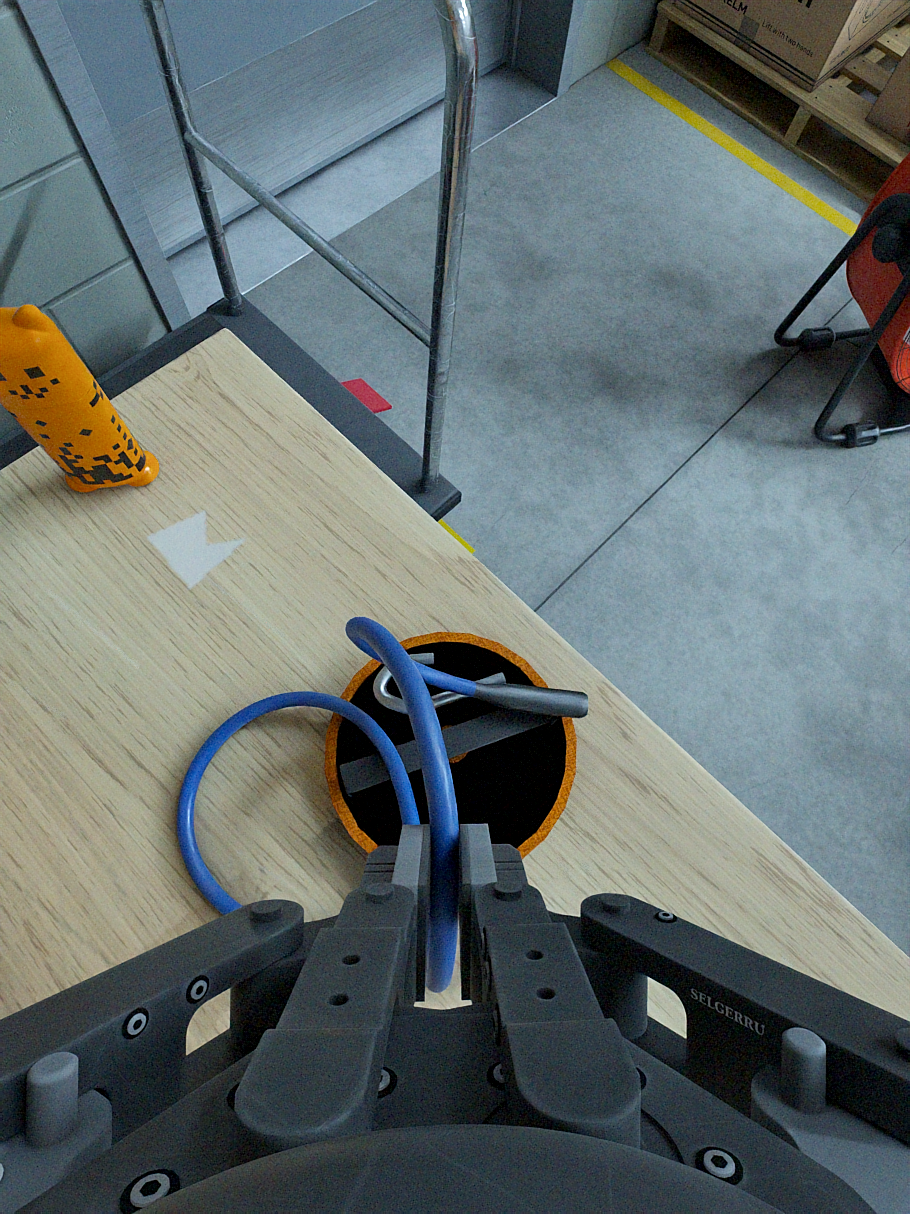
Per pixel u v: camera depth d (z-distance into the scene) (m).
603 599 1.333
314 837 0.297
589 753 0.322
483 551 1.346
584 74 1.906
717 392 1.548
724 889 0.306
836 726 1.283
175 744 0.306
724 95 1.918
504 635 0.340
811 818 1.215
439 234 0.708
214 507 0.350
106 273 1.258
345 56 1.508
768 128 1.884
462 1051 0.084
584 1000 0.084
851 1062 0.083
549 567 1.347
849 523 1.452
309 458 0.366
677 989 0.102
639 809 0.315
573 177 1.761
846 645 1.346
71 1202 0.063
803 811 1.218
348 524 0.354
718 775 1.227
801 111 1.797
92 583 0.329
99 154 1.096
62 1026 0.086
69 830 0.289
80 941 0.275
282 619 0.332
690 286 1.660
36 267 1.157
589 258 1.662
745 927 0.301
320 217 1.622
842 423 1.550
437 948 0.160
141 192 1.378
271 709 0.306
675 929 0.112
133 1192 0.063
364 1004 0.083
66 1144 0.077
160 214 1.441
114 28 1.152
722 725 1.262
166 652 0.321
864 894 1.176
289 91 1.466
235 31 1.300
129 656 0.318
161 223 1.457
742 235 1.742
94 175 1.124
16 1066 0.079
